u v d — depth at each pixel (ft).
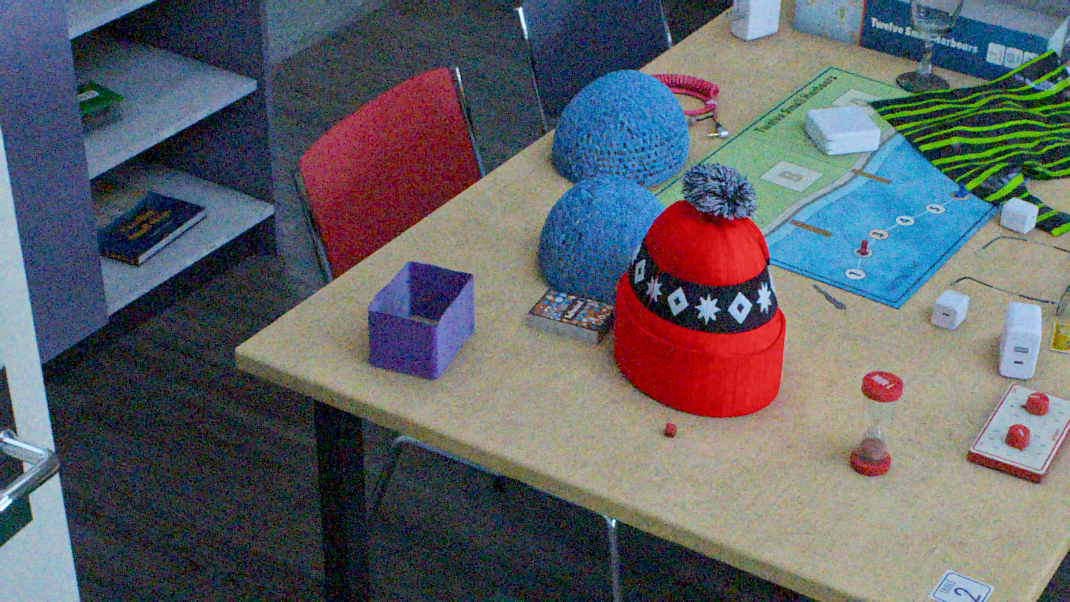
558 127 7.890
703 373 6.426
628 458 6.308
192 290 11.568
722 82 8.732
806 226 7.661
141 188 11.792
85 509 9.808
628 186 7.084
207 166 11.857
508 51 14.711
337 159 7.872
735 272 6.315
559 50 9.416
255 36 11.084
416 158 8.347
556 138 7.881
